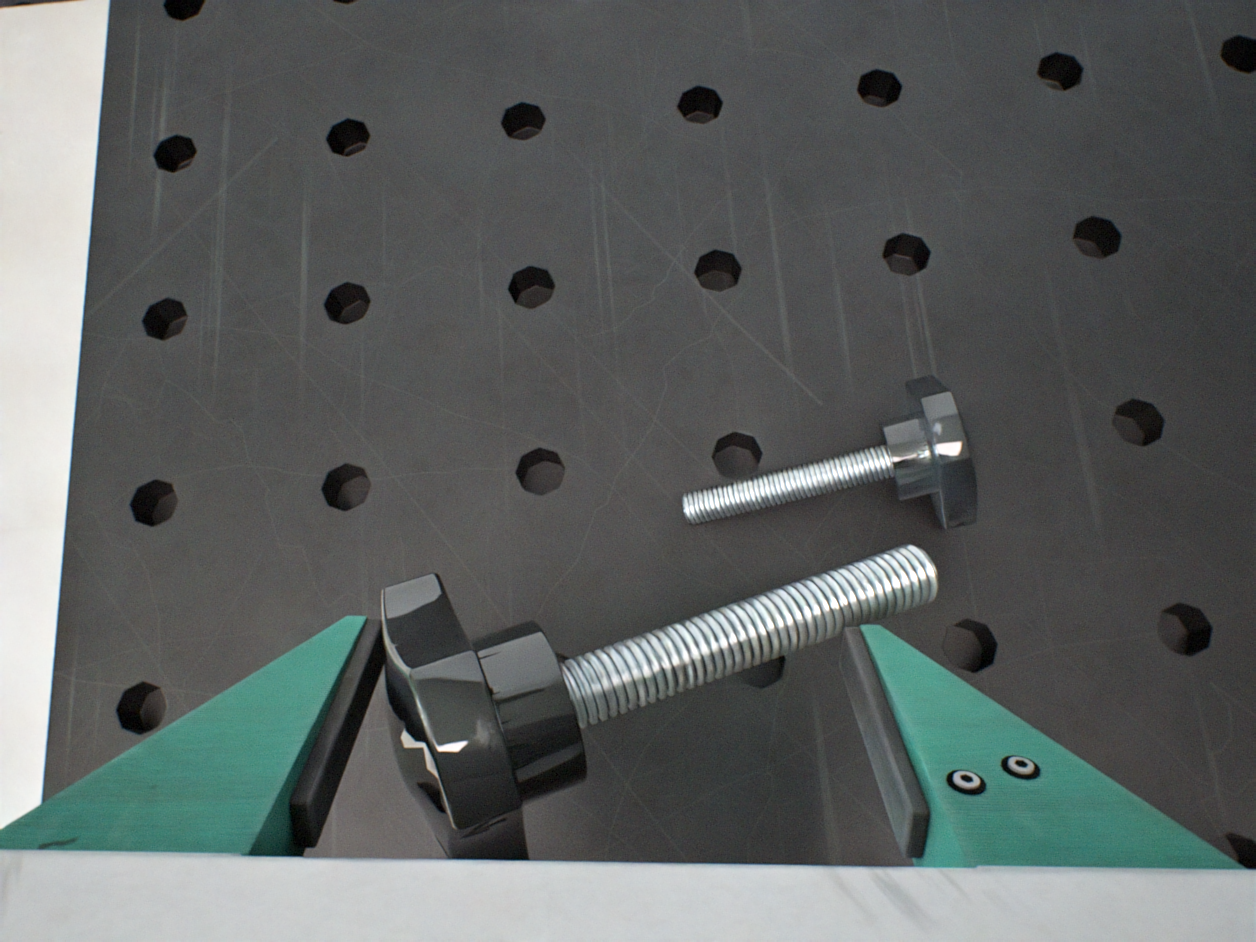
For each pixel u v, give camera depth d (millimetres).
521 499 256
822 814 232
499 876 58
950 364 260
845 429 257
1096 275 265
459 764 96
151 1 305
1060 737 234
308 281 277
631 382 264
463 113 289
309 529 257
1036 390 257
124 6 305
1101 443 252
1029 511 249
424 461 261
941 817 92
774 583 247
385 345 270
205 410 268
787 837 231
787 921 56
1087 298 263
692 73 288
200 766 95
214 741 99
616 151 283
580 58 292
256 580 254
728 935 55
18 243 284
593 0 297
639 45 292
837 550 249
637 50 291
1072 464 251
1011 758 98
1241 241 265
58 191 288
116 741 245
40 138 294
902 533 249
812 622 122
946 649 252
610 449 259
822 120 282
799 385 261
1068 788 95
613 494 256
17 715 248
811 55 288
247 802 91
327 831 237
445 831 100
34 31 304
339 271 277
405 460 261
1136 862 85
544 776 109
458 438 262
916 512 250
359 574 253
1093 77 281
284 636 250
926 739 102
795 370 262
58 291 280
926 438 229
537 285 285
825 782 234
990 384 258
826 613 123
